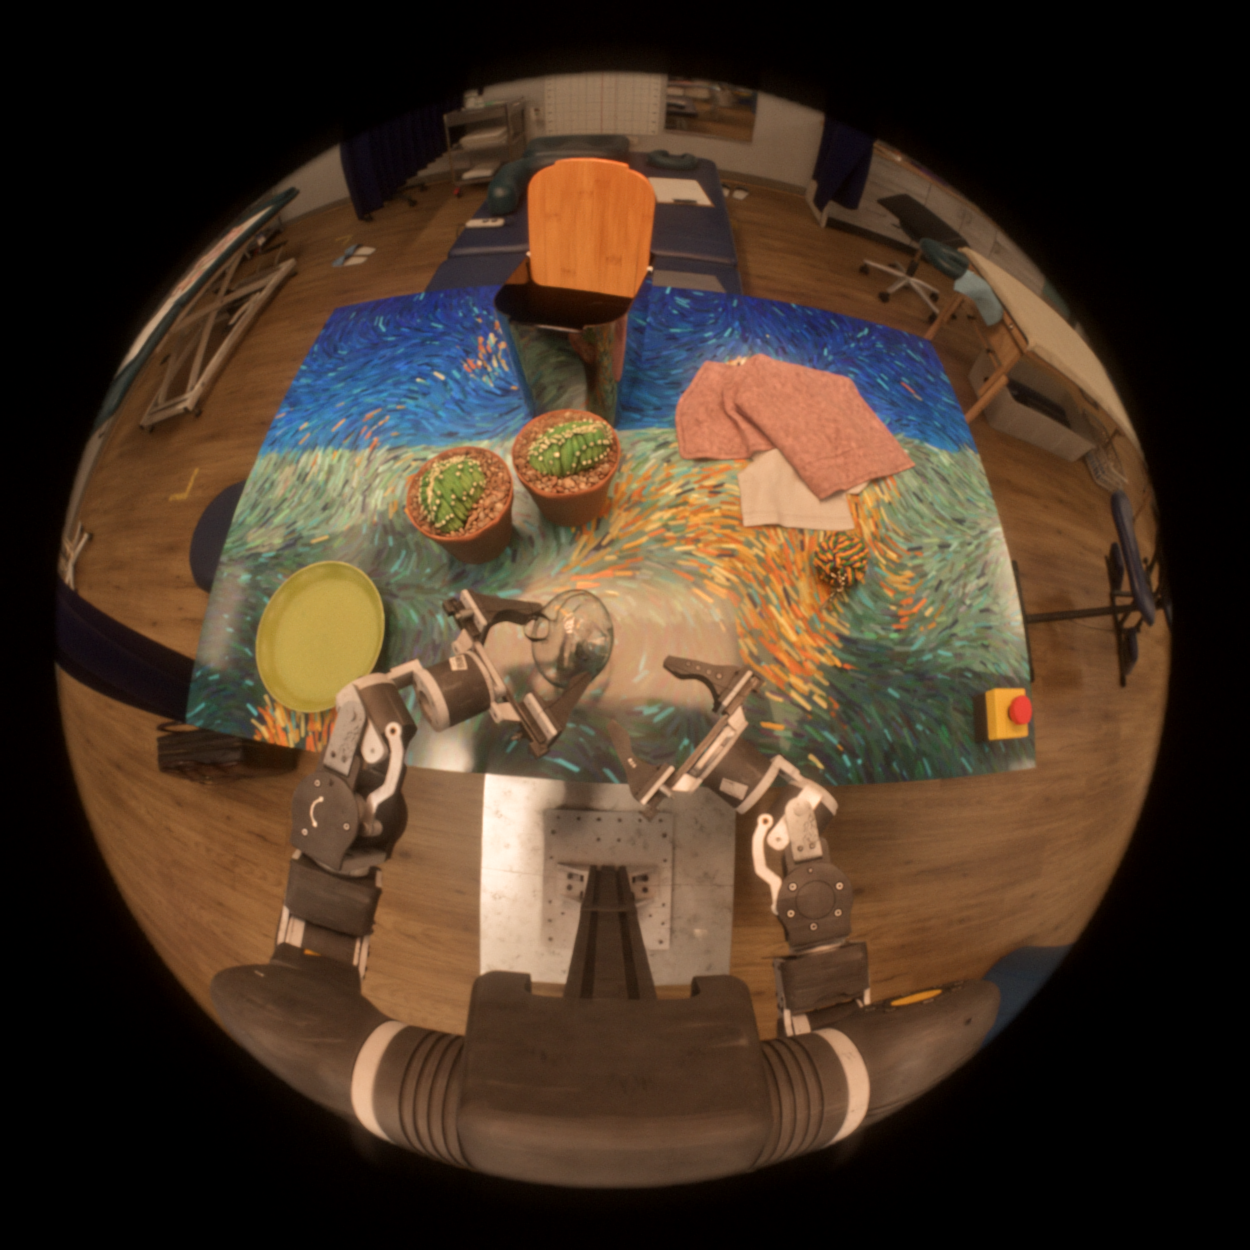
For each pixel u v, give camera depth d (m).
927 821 1.266
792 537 0.667
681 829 0.834
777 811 0.425
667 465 0.698
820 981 0.324
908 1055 0.122
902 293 2.043
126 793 1.204
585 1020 0.179
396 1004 1.089
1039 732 1.339
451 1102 0.118
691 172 1.592
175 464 1.658
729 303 0.823
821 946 0.346
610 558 0.653
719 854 0.820
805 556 0.659
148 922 1.014
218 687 0.590
